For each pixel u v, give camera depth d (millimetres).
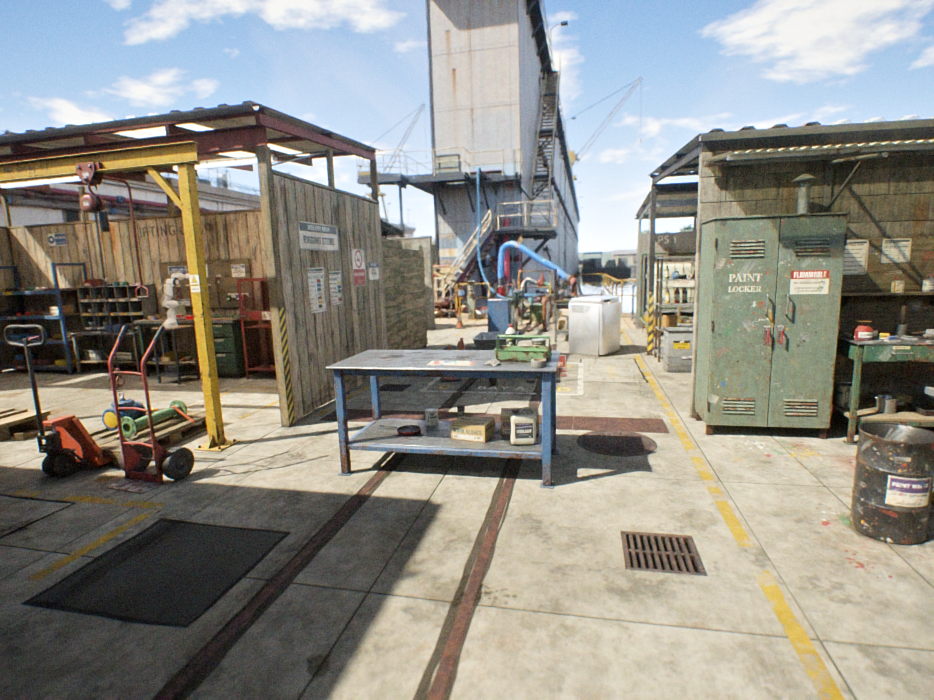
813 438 4395
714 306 4354
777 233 4158
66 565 2778
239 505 3469
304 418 5497
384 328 7682
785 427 4708
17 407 6317
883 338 4236
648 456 4124
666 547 2846
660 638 2118
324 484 3778
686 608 2298
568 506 3319
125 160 4404
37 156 5365
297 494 3620
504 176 21657
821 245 4100
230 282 8074
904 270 4434
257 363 8105
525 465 4024
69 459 4085
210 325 4529
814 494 3354
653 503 3318
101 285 8468
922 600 2272
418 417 5395
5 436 5016
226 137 4862
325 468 4085
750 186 4627
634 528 3014
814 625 2152
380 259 7514
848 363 4694
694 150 5033
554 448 4242
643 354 8648
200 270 4403
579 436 4648
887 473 2704
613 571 2599
